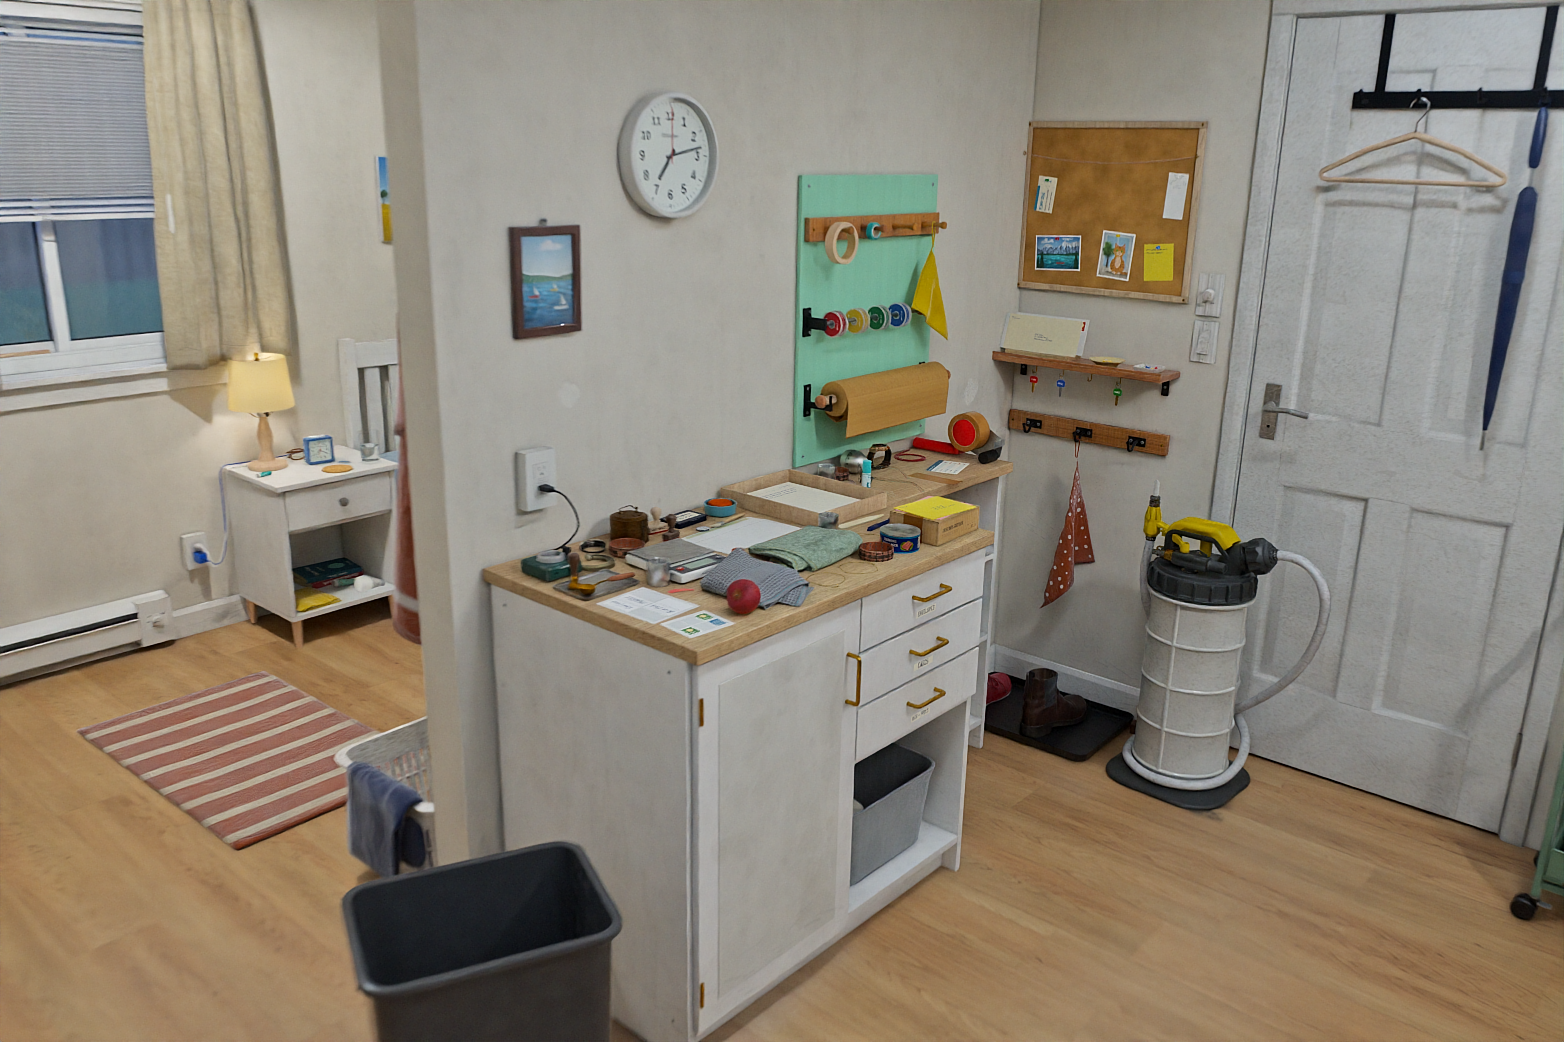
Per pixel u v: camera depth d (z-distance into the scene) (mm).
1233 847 3050
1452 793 3169
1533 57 2723
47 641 3867
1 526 3728
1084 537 3724
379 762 2928
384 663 4038
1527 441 2891
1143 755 3341
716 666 2073
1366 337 3084
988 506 3340
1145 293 3424
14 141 3592
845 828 2485
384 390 4628
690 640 2053
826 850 2445
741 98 2658
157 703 3718
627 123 2419
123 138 3817
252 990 2468
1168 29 3246
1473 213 2873
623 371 2562
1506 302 2806
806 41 2775
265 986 2481
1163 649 3225
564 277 2382
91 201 3785
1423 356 3002
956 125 3281
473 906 2059
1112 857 2998
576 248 2378
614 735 2214
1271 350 3244
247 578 4259
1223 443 3367
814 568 2387
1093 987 2526
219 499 4230
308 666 4003
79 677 3886
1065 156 3502
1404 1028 2419
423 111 2094
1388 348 3062
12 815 3086
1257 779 3387
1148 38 3286
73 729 3543
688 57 2520
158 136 3760
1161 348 3444
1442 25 2828
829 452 3130
